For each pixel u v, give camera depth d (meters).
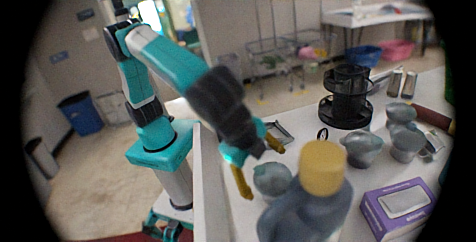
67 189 1.860
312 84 2.828
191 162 1.917
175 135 0.878
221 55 2.887
